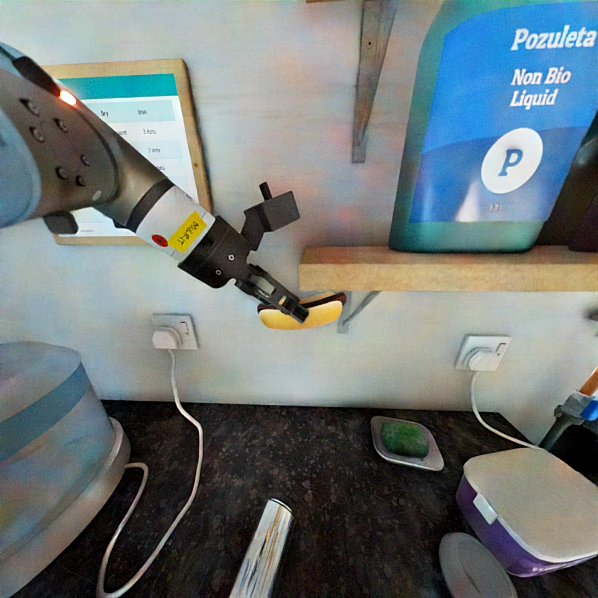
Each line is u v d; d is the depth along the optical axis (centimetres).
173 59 22.8
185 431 40.4
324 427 41.0
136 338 40.7
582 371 39.0
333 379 42.7
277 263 33.0
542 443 41.5
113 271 35.0
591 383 34.4
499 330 36.2
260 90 24.4
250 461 34.9
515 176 14.1
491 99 12.6
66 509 24.6
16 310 39.2
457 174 14.3
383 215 29.4
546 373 39.6
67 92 12.0
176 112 24.7
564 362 38.3
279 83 24.1
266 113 25.3
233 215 30.3
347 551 24.8
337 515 28.0
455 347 38.1
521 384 41.0
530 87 12.3
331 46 22.6
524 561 21.0
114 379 45.7
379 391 43.5
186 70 23.5
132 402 47.6
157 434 39.8
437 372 40.7
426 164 15.0
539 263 10.7
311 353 40.2
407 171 17.2
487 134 13.3
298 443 37.8
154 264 34.1
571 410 36.7
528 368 39.3
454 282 11.3
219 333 39.3
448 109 13.3
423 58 14.9
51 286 36.7
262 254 32.6
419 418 42.8
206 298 36.3
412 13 21.3
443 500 29.5
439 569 23.4
